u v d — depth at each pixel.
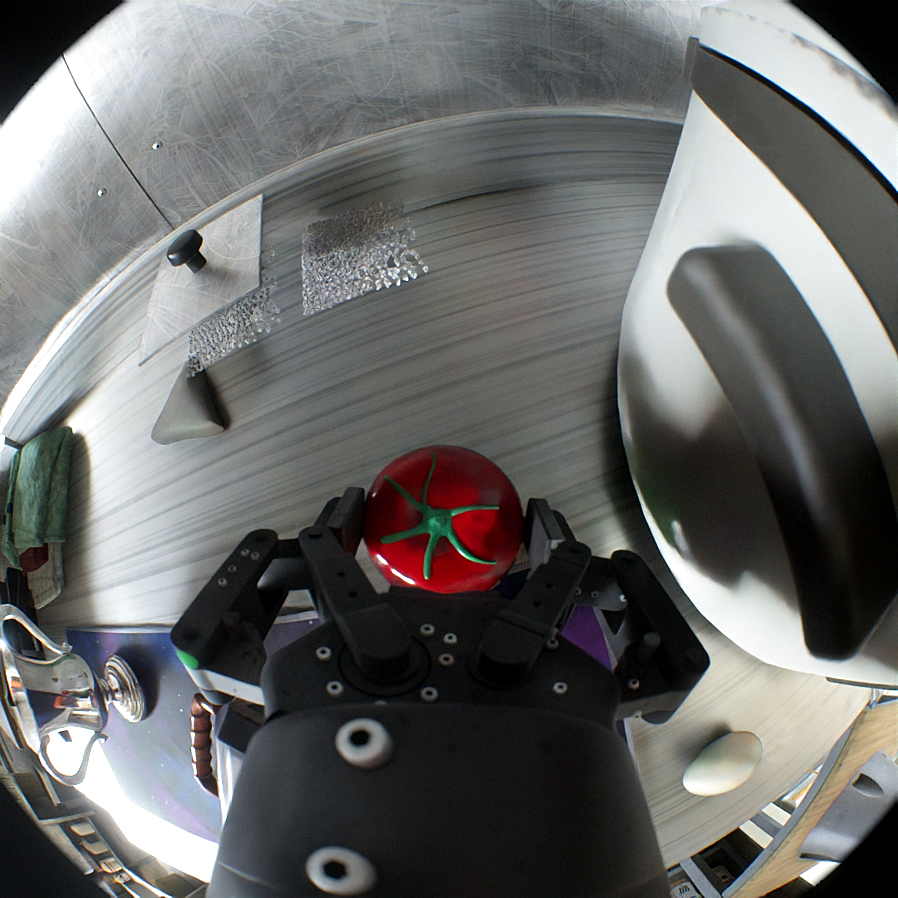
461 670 0.074
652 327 0.120
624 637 0.099
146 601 0.192
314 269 0.211
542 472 0.197
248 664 0.071
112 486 0.224
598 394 0.207
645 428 0.137
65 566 0.206
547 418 0.206
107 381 0.263
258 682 0.067
